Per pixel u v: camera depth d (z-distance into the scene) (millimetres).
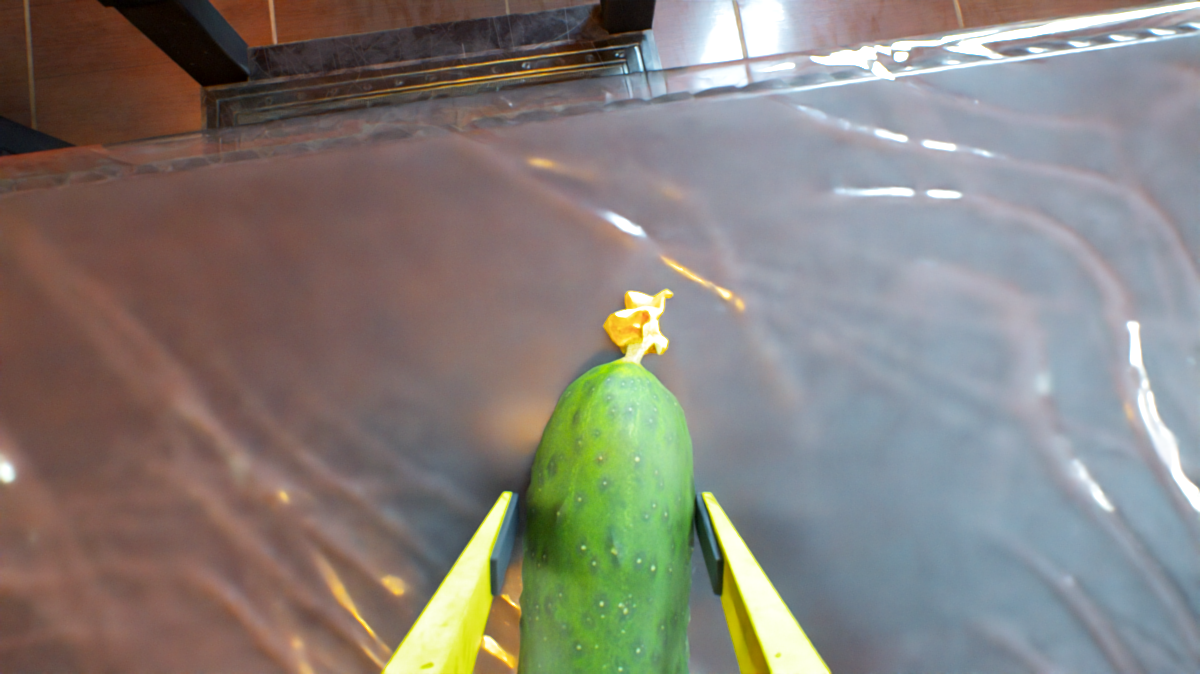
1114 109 205
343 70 515
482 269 189
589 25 530
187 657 173
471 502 181
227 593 175
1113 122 204
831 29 1040
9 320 181
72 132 963
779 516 184
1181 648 185
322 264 187
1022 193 200
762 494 185
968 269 196
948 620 183
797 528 184
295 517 178
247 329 184
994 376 192
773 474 186
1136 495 190
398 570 178
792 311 192
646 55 524
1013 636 183
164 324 183
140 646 173
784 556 183
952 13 1053
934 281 195
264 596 176
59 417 179
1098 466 190
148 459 179
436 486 181
